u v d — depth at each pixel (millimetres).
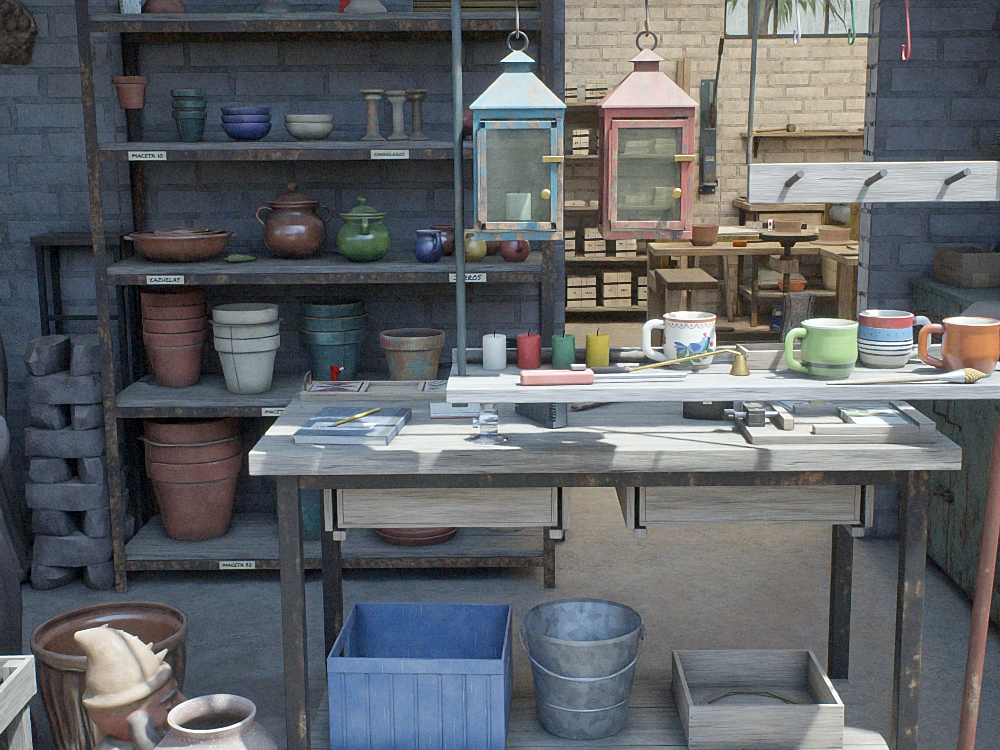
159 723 2534
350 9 3860
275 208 4033
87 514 4013
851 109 9505
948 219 4282
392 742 2535
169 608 2968
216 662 3498
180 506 4092
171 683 2571
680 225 1914
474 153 1896
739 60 9440
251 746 2341
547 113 1885
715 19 9387
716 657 2811
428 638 2808
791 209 8927
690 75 9456
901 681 2374
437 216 4283
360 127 4229
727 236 7090
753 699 2763
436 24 3726
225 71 4197
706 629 3696
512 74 1914
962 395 1929
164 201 4270
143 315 4100
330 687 2524
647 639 3627
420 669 2503
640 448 2264
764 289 9360
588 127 9526
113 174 4256
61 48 4182
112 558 4093
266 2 3872
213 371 4374
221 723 2477
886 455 2255
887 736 3048
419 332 4144
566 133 9531
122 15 3726
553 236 1921
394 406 2622
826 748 2560
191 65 4190
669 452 2254
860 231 4417
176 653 2826
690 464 2258
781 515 2425
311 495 4069
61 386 3937
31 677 2593
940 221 4283
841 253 6198
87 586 4074
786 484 2310
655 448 2263
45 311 4184
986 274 4021
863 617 3779
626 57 9432
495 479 2308
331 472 2260
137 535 4203
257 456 2254
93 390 3959
